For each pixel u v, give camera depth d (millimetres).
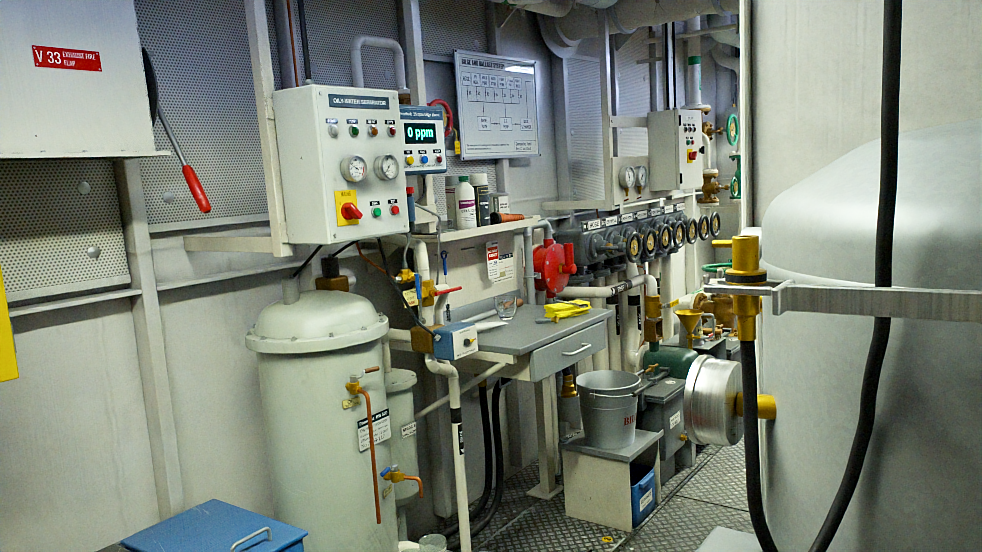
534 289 2935
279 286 2337
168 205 2000
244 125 2182
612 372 3075
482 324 2464
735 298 493
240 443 2243
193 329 2104
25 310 1699
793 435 605
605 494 2888
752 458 504
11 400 1744
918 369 494
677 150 3520
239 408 2235
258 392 2288
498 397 3027
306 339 1878
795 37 898
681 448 3428
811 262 559
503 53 3273
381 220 1870
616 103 4020
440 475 2931
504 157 3162
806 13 887
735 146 5344
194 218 2062
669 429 3167
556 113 3617
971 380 473
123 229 1916
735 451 3557
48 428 1809
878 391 518
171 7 1992
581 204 3444
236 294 2212
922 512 506
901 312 441
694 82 4526
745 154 937
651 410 3135
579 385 2900
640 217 3614
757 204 954
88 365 1878
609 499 2881
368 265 2638
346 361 1933
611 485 2865
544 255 2967
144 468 2005
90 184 1837
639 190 3508
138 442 1989
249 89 2192
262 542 1766
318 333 1897
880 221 471
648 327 3429
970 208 467
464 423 3135
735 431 655
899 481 515
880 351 497
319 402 1918
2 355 1405
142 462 2000
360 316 1972
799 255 572
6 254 1697
